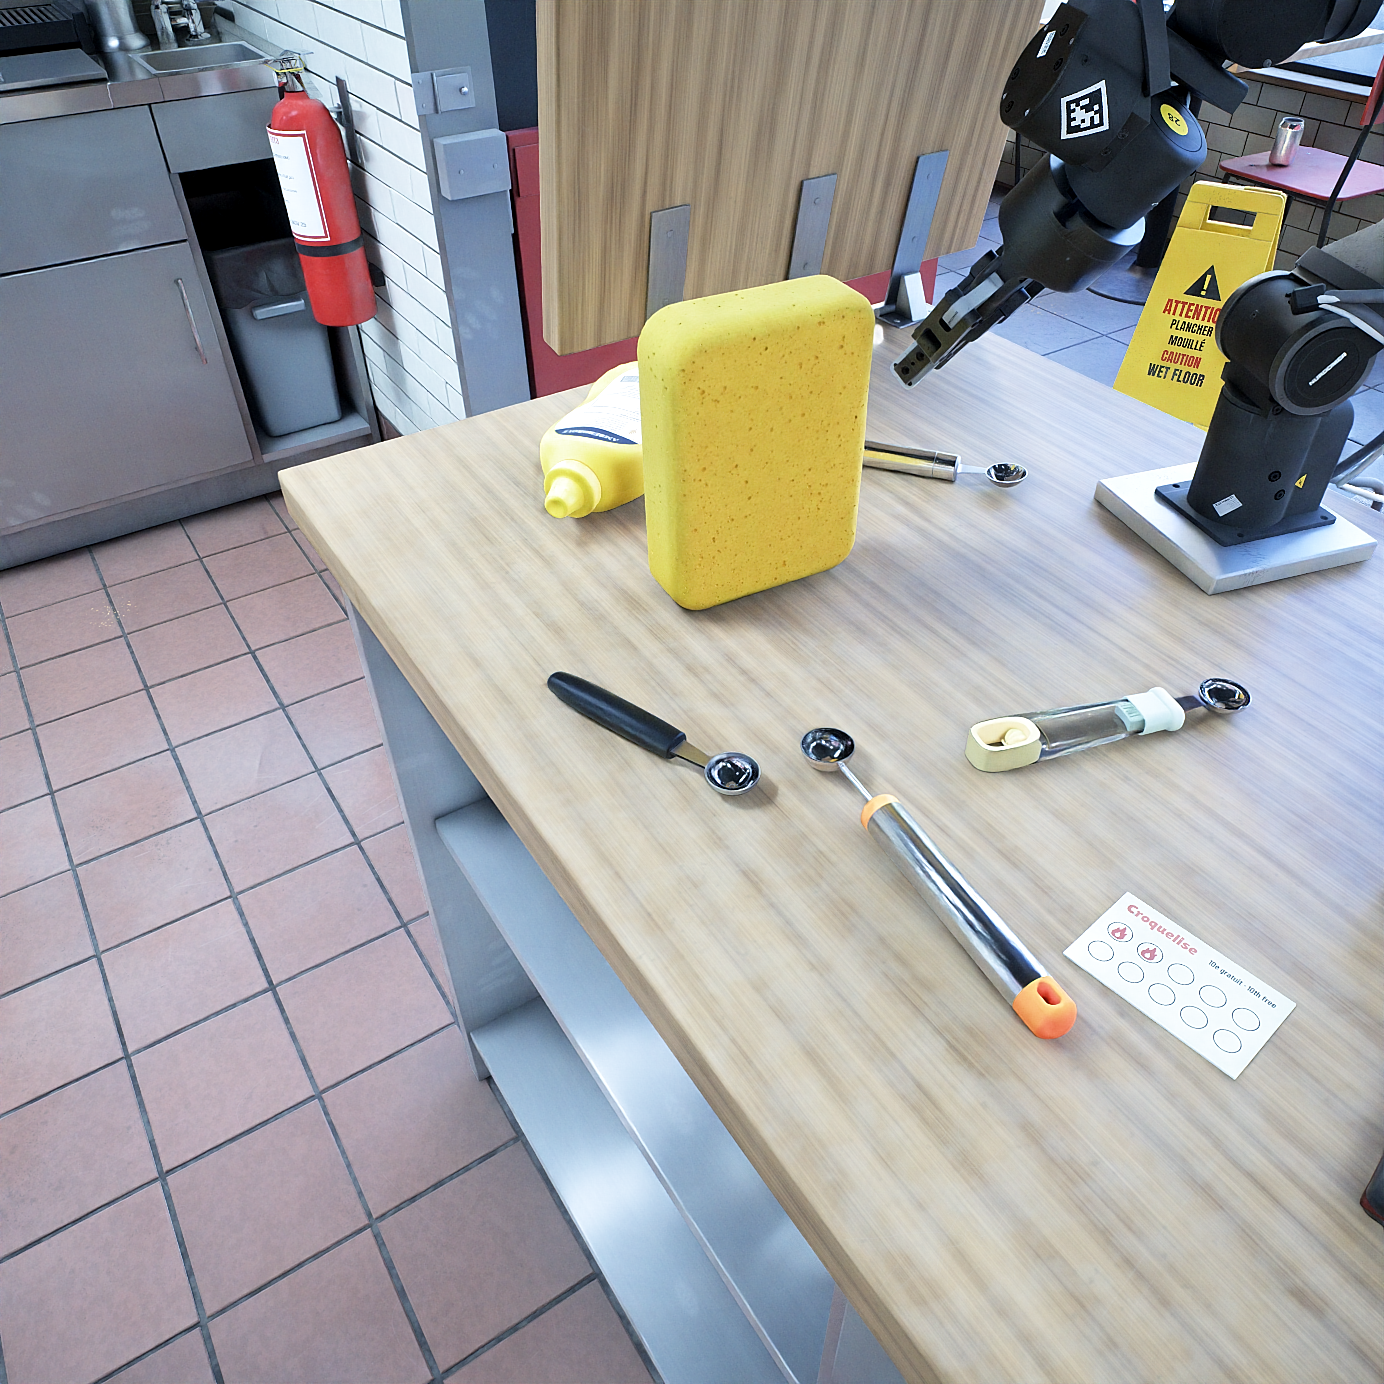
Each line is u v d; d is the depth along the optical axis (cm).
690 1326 111.0
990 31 92.3
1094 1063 46.3
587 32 73.3
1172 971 49.6
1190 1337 38.3
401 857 174.7
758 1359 108.7
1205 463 74.6
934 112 95.0
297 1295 124.8
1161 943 50.8
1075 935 51.4
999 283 66.2
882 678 65.8
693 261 91.5
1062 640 68.5
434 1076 145.5
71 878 171.8
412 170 185.0
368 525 79.4
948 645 68.2
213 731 197.9
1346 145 330.5
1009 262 65.1
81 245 207.5
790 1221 81.7
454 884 120.2
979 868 54.5
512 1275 126.3
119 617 224.5
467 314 193.3
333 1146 138.4
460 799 113.5
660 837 56.3
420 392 227.1
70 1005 154.2
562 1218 131.3
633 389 83.7
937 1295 39.4
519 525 79.2
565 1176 122.9
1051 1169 42.9
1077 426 90.3
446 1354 120.0
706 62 79.7
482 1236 129.7
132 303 217.5
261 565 238.4
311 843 177.1
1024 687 65.1
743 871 54.5
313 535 81.7
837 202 95.9
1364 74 327.6
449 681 65.9
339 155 199.9
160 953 160.9
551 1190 134.2
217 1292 125.1
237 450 245.5
